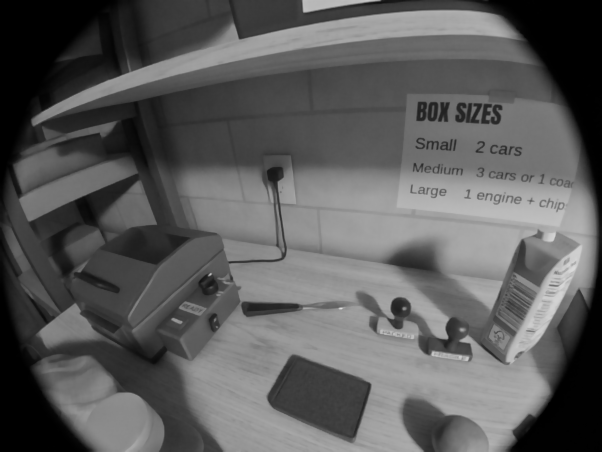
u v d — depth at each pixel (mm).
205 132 614
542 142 362
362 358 385
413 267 573
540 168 381
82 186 576
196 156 662
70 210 1141
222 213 727
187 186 730
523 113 356
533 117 352
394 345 398
